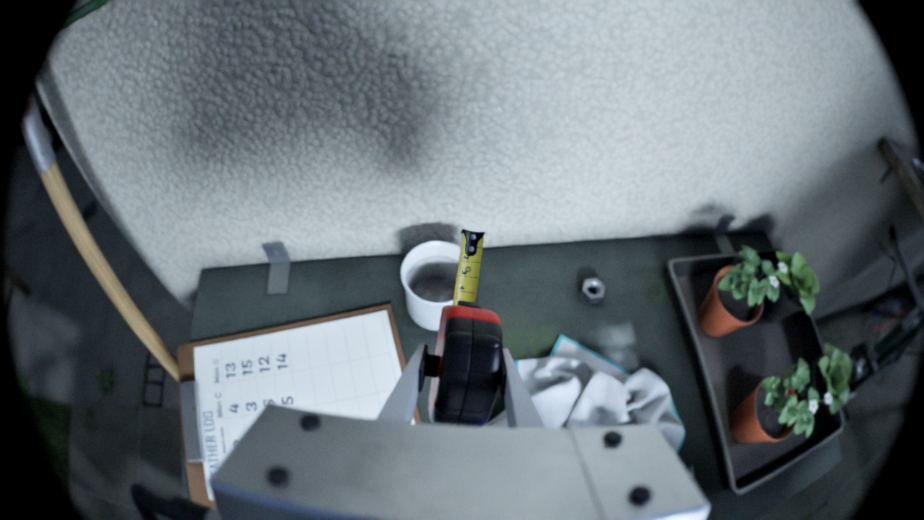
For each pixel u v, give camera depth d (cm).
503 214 56.3
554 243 63.6
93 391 119.4
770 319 55.9
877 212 71.7
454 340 21.0
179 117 34.7
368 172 46.8
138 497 8.5
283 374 48.3
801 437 45.4
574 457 10.4
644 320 56.6
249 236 52.5
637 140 47.3
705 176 54.1
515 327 55.0
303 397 47.0
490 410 21.1
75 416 110.4
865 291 137.8
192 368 47.1
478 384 20.4
